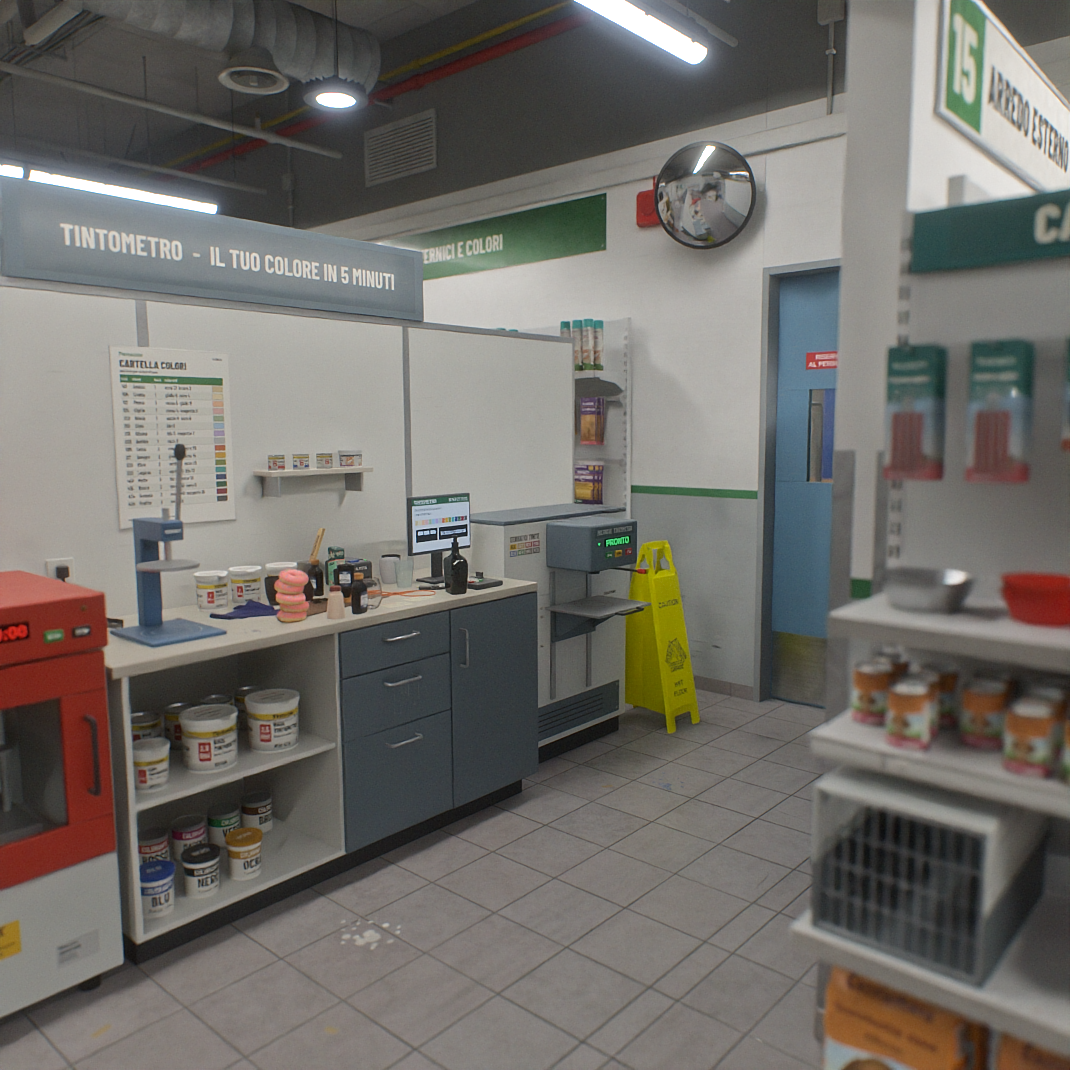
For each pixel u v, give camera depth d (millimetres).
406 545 4078
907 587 1725
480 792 3591
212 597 3196
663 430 5407
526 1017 2415
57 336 2916
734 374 5064
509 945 2751
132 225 3056
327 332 3683
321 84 5248
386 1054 2276
